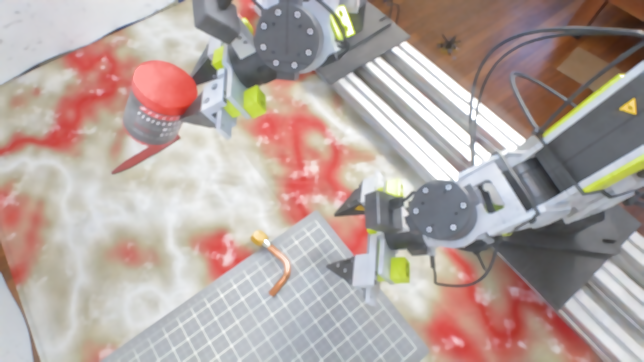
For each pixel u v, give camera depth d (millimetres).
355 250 607
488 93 1717
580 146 330
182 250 611
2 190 669
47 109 757
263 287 578
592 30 296
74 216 643
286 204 647
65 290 582
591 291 570
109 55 827
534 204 339
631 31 274
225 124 394
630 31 275
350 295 570
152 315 563
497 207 427
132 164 684
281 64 330
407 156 671
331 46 372
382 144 704
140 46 839
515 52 1839
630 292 534
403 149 662
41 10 743
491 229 359
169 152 702
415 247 434
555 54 1829
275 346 538
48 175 682
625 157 297
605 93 304
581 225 512
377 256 448
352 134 715
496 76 1765
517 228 367
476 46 1862
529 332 544
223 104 391
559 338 539
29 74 804
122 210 647
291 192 658
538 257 550
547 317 553
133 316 563
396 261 452
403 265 443
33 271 597
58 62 820
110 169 686
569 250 551
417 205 358
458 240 375
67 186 671
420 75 736
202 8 338
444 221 340
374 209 385
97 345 544
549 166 360
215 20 341
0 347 492
